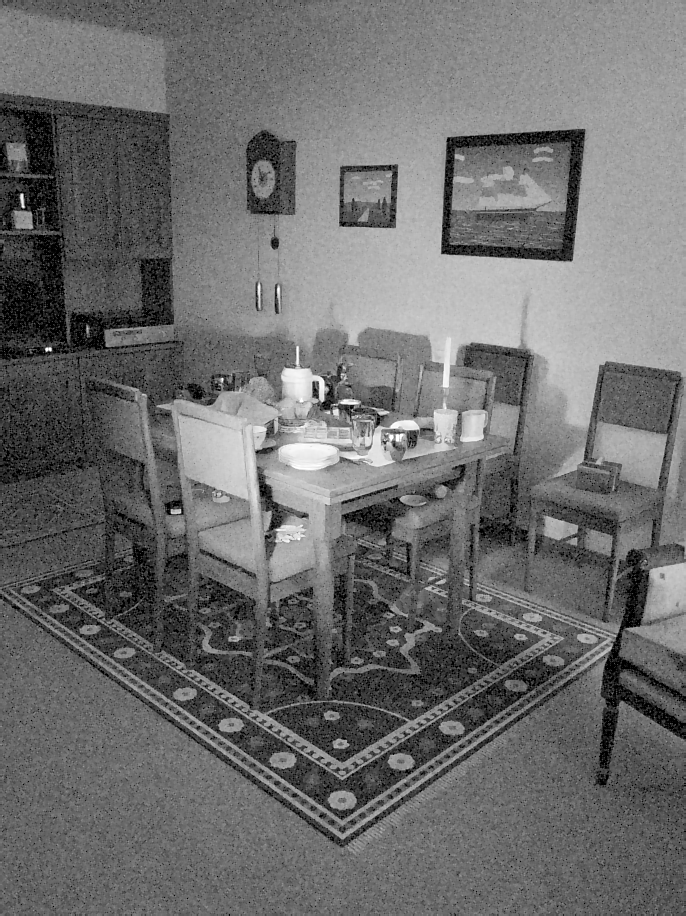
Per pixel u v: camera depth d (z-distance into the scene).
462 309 4.098
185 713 2.608
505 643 3.094
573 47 3.462
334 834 2.111
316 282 4.773
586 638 3.146
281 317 5.037
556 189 3.620
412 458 2.691
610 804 2.256
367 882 1.969
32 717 2.580
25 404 4.712
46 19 4.775
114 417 2.845
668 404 3.368
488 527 4.218
